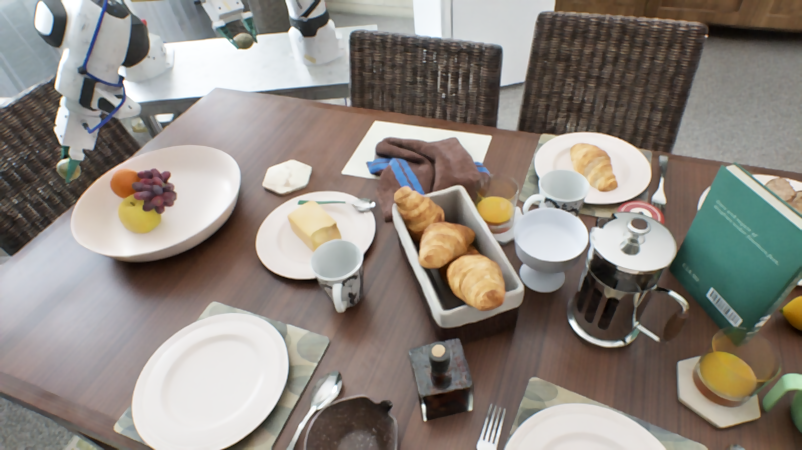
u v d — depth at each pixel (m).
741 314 0.697
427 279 0.726
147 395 0.714
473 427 0.670
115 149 1.291
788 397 0.668
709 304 0.756
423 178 0.993
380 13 3.474
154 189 0.915
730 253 0.688
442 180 0.968
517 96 2.638
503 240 0.891
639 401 0.679
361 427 0.668
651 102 1.238
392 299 0.829
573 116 1.322
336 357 0.760
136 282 0.896
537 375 0.716
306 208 0.922
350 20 3.486
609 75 1.247
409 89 1.249
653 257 0.607
